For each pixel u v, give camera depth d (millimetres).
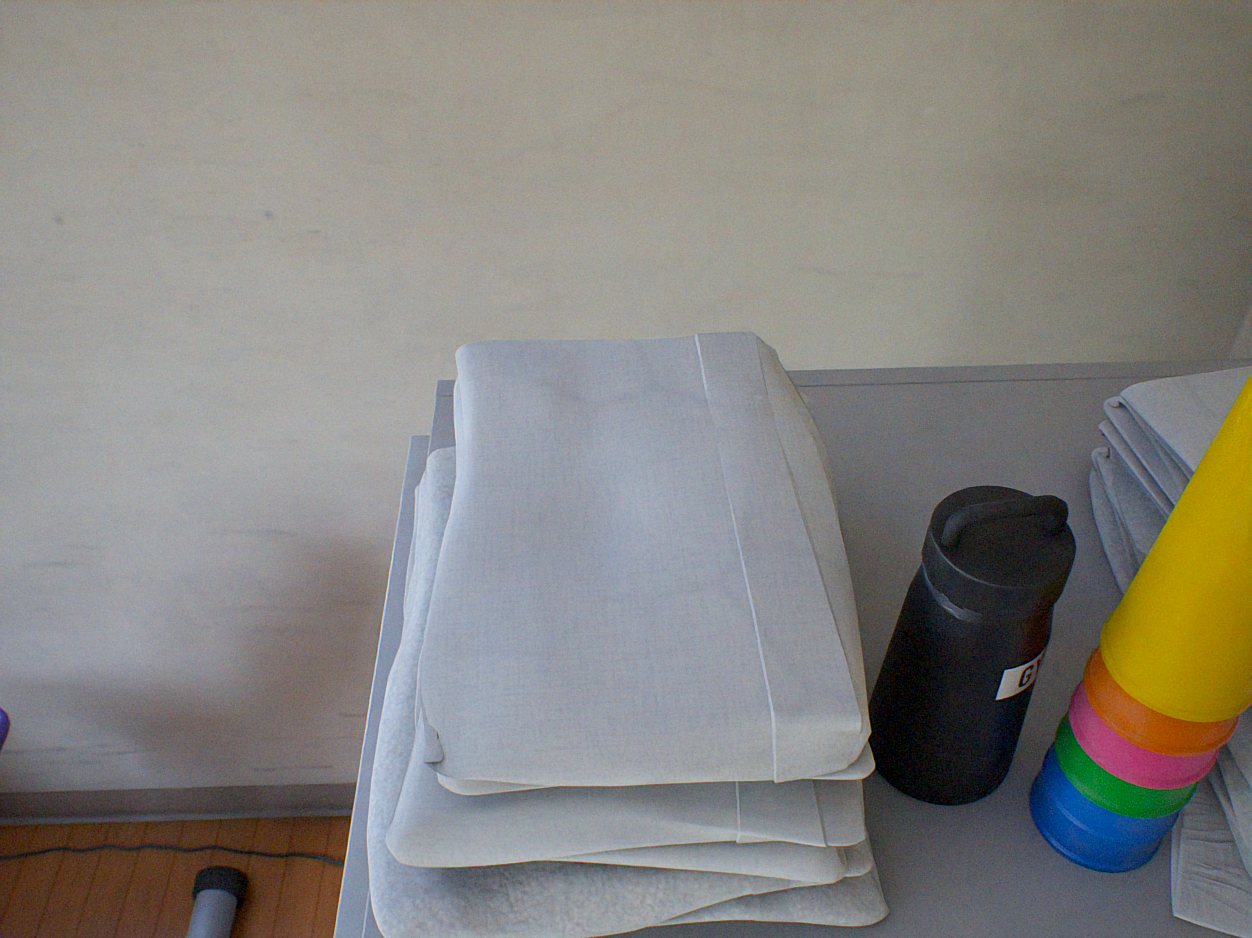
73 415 1641
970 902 570
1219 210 1449
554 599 536
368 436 1683
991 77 1318
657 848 518
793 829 507
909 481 780
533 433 622
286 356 1576
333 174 1385
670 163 1385
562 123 1345
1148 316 1563
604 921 534
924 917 565
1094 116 1355
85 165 1368
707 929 563
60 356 1567
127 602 1933
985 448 802
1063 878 579
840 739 494
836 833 506
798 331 1567
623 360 661
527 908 531
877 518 756
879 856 588
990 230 1462
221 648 2027
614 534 575
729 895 538
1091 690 525
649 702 498
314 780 2339
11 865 2340
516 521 576
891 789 615
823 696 499
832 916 546
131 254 1456
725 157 1381
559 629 522
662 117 1343
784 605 528
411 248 1460
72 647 2015
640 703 498
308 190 1399
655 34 1274
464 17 1255
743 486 582
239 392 1619
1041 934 559
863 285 1516
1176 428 662
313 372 1597
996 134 1368
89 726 2185
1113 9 1266
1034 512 502
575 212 1429
